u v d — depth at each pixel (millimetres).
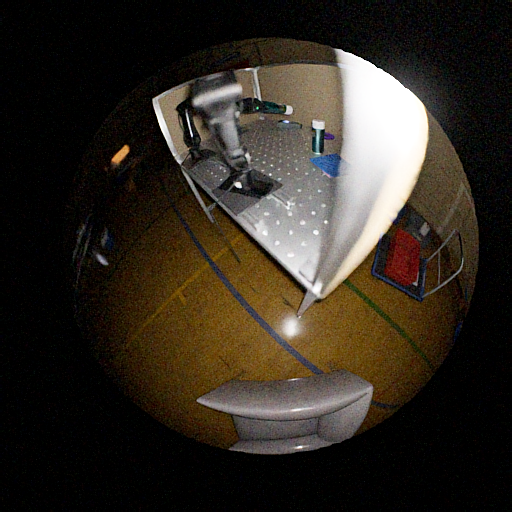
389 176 73
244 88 786
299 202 503
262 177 537
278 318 1122
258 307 1182
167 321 1153
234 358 977
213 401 316
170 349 1002
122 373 559
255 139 836
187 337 1075
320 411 255
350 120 634
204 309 1205
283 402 342
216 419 567
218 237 1565
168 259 1507
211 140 975
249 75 663
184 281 1356
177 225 1748
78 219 2799
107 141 2429
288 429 292
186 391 754
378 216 104
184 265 1446
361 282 1167
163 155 3690
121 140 3749
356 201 124
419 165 861
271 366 926
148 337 1048
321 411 254
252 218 450
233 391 457
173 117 651
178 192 2137
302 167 609
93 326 877
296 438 208
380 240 1178
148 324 1128
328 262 229
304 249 417
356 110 55
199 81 129
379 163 74
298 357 943
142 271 1470
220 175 648
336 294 1155
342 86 423
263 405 324
